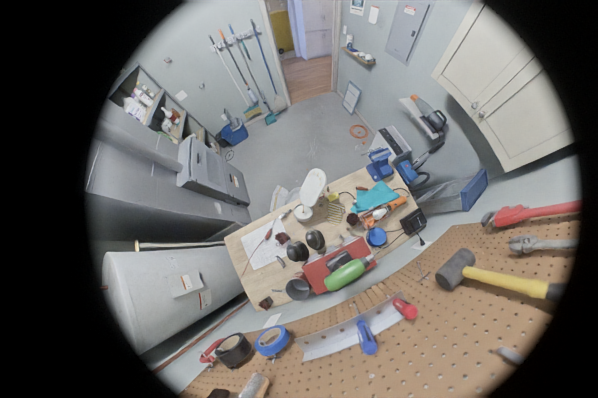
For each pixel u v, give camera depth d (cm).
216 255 85.8
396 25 56.4
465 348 8.4
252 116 188.6
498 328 7.0
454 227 47.8
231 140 176.6
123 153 25.4
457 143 84.1
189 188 77.6
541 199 16.1
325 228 78.5
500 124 34.0
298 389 11.9
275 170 181.8
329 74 239.1
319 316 39.5
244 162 184.2
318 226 78.6
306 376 15.1
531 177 26.3
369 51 102.4
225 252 99.5
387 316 25.5
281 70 139.5
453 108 71.1
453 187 88.6
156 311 21.9
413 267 42.1
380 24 66.6
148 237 51.1
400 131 143.7
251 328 45.2
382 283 43.9
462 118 68.7
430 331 15.5
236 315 66.5
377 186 84.2
